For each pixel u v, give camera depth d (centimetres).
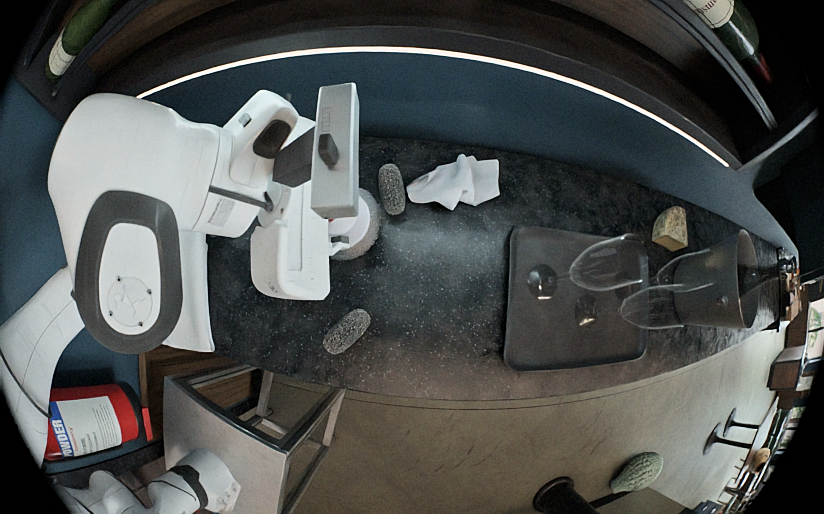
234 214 17.5
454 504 99.6
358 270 42.4
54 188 5.0
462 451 109.3
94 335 7.7
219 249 43.2
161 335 12.1
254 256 23.2
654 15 11.9
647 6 11.5
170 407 42.9
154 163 10.9
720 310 23.7
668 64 15.8
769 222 31.7
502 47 14.7
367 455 108.8
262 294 41.3
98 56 14.1
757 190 24.6
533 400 115.4
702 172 33.6
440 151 47.7
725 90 12.9
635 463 86.2
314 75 33.6
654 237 42.6
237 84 33.8
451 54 16.5
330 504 98.8
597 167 46.4
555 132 39.7
